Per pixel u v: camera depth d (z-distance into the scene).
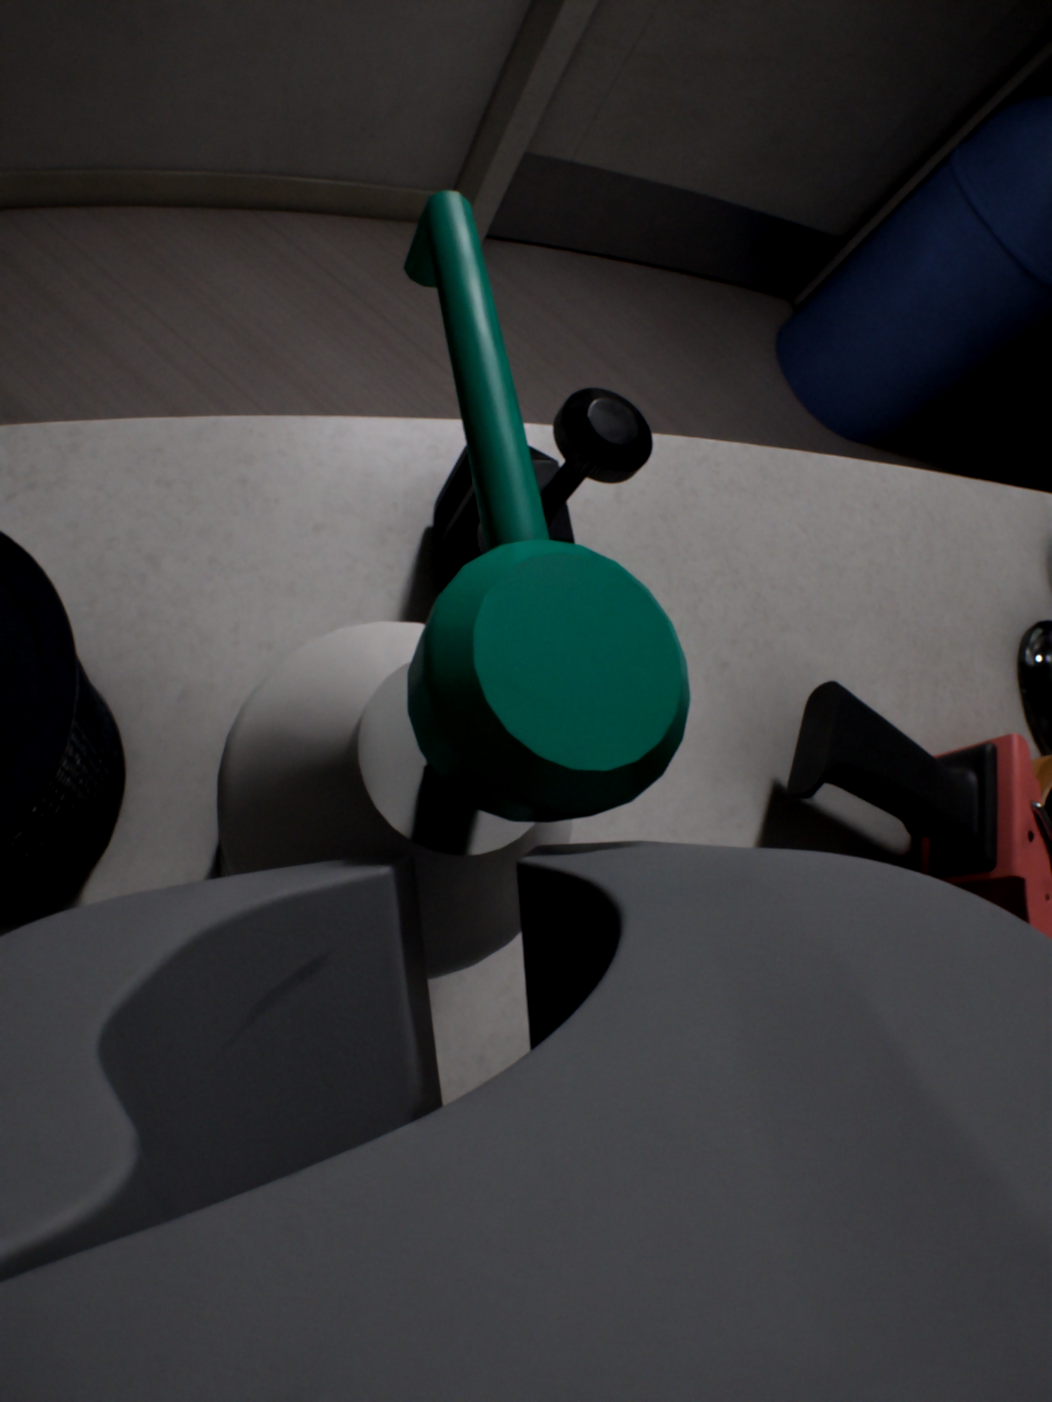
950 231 1.452
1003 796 0.323
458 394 0.096
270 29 1.132
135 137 1.285
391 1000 0.076
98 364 1.337
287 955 0.061
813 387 1.971
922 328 1.650
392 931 0.077
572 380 1.740
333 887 0.067
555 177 1.601
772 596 0.371
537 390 1.694
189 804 0.253
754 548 0.374
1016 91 1.325
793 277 2.054
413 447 0.319
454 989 0.270
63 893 0.231
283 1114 0.058
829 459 0.416
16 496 0.254
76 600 0.254
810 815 0.346
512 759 0.077
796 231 1.861
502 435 0.092
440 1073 0.261
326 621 0.287
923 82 1.364
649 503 0.357
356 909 0.071
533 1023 0.077
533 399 1.683
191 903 0.057
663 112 1.444
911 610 0.410
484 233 1.626
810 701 0.325
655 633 0.085
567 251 1.860
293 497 0.294
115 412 1.329
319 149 1.443
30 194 1.320
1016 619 0.451
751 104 1.434
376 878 0.074
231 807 0.138
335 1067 0.066
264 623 0.278
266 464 0.293
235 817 0.137
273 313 1.503
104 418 1.319
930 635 0.411
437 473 0.320
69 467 0.264
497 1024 0.273
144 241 1.435
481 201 1.527
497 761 0.077
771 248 1.923
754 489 0.386
